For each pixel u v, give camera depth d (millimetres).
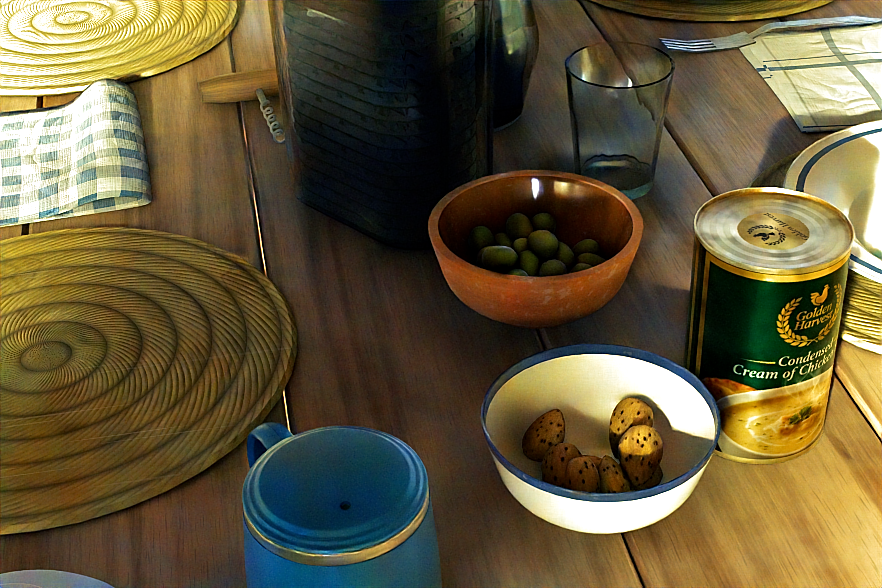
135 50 1208
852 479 745
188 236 967
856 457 759
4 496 745
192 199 1008
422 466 617
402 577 598
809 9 1244
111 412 801
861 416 788
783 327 706
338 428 637
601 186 892
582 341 853
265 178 1030
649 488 666
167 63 1185
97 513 735
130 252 941
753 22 1231
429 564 615
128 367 836
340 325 875
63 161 1049
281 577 592
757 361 720
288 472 608
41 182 1023
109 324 873
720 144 1051
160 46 1213
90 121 1080
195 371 830
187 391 815
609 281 828
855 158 978
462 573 697
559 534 718
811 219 728
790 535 712
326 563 581
